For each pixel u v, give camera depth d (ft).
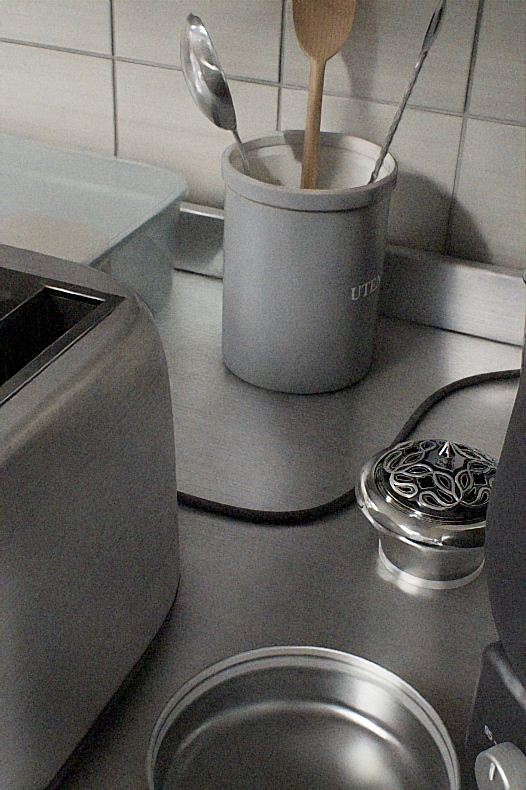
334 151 2.747
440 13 2.226
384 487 2.089
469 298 2.936
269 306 2.588
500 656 1.511
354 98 2.896
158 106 3.122
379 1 2.739
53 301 1.775
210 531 2.249
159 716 1.675
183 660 1.947
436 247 2.998
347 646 1.992
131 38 3.052
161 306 3.063
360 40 2.805
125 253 3.304
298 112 2.965
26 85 3.258
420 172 2.912
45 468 1.462
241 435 2.545
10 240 2.832
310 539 2.241
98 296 1.742
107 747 1.780
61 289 1.759
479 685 1.554
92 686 1.715
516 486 1.442
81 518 1.563
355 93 2.877
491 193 2.864
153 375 1.720
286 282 2.541
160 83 3.085
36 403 1.482
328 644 1.994
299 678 1.841
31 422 1.454
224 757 1.769
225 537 2.235
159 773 1.688
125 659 1.814
